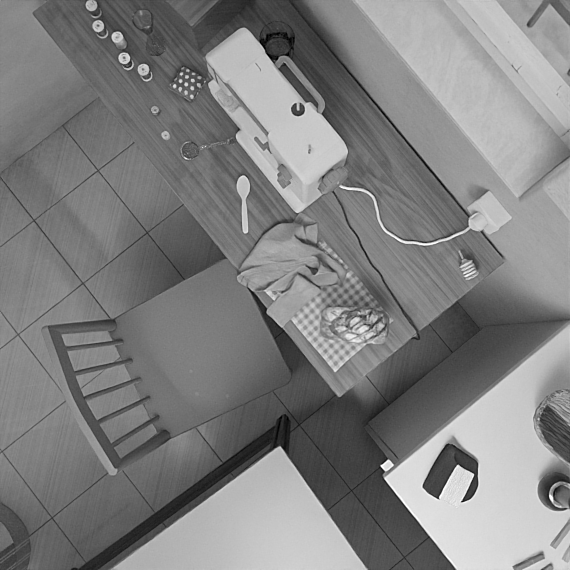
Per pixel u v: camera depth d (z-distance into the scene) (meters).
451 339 2.437
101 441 1.566
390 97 1.634
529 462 1.518
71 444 2.411
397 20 1.427
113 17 1.752
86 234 2.467
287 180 1.502
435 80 1.418
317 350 1.686
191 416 1.967
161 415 1.968
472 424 1.525
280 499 1.562
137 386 1.974
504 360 1.722
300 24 1.749
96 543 2.385
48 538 2.387
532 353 1.547
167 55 1.744
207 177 1.720
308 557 1.552
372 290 1.698
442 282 1.699
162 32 1.748
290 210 1.713
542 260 1.519
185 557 1.553
